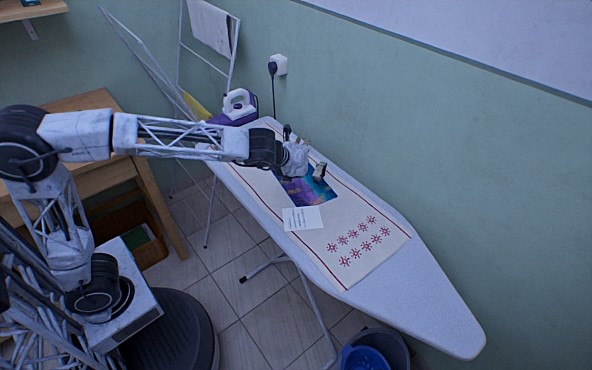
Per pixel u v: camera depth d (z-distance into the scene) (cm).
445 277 82.2
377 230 93.1
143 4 147.4
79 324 91.8
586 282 70.0
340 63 100.4
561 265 72.7
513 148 69.7
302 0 101.4
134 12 147.0
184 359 119.9
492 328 98.7
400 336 133.2
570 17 53.0
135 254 167.2
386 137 98.7
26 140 52.9
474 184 81.4
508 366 100.4
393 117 92.9
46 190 61.3
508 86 65.1
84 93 152.2
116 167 124.6
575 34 53.5
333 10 93.1
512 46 61.4
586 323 74.1
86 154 59.1
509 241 80.6
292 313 163.2
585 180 61.6
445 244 98.8
